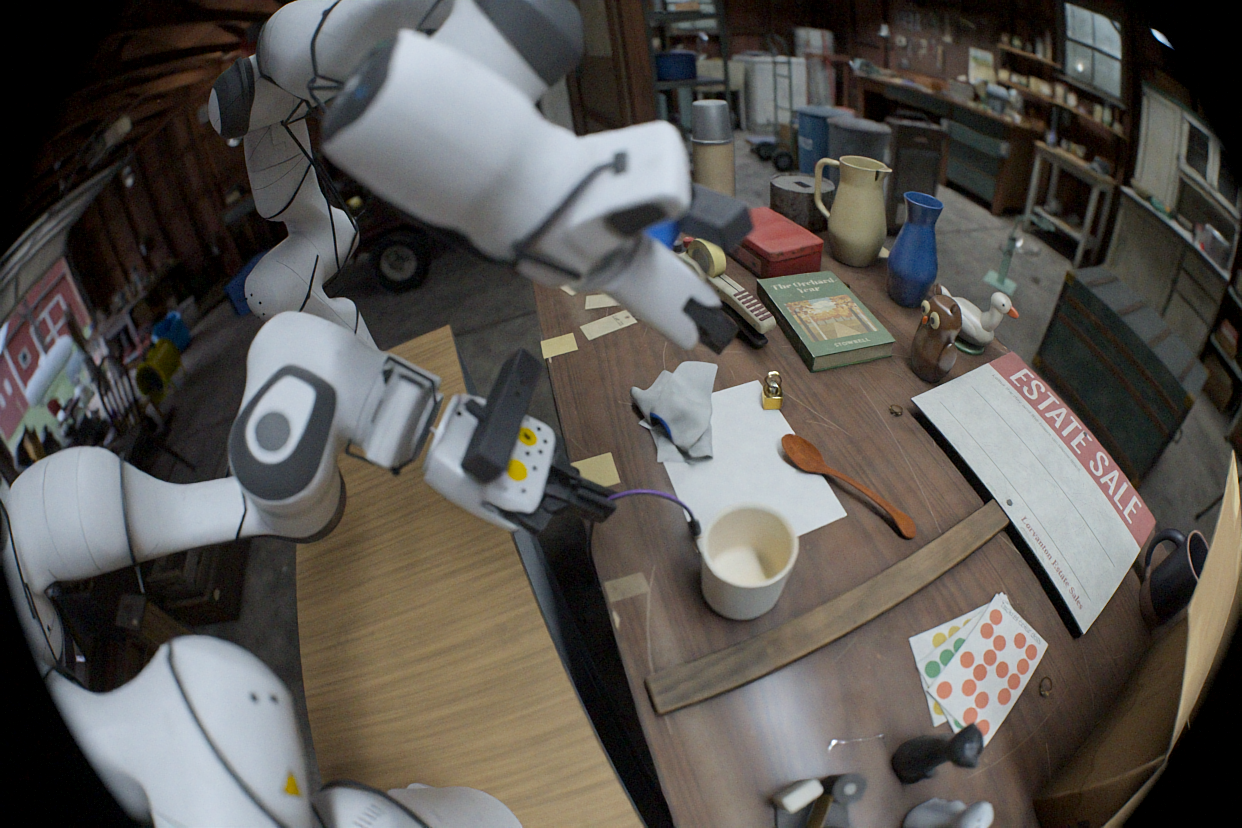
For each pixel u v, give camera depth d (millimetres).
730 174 891
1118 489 363
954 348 535
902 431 541
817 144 2960
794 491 505
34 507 96
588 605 1177
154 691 98
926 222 615
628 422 615
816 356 619
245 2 1880
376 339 2306
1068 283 1234
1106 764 114
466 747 401
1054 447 443
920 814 210
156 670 109
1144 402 911
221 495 311
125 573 945
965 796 218
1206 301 906
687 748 325
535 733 415
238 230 4127
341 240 643
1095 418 1207
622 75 1709
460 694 450
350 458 751
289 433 275
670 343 723
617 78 1728
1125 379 1007
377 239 2406
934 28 2717
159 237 3540
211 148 3269
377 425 301
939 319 524
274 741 135
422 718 425
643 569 463
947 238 2481
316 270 603
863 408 579
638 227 248
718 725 337
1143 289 1496
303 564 591
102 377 2915
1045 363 1478
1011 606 343
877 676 339
